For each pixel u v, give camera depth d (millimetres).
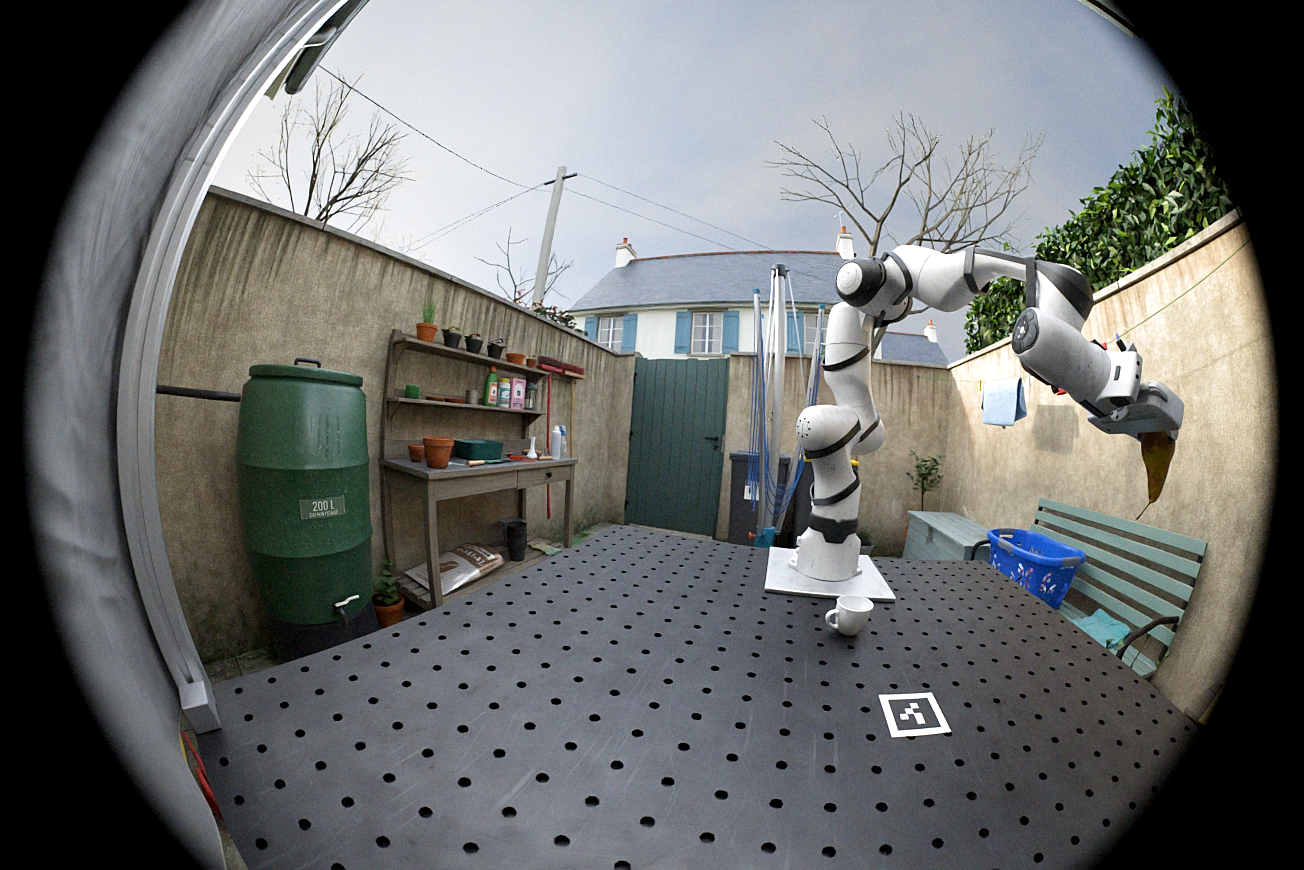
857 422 678
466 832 122
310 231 917
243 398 615
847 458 668
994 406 1412
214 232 480
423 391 1707
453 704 270
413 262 1481
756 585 683
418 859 79
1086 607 624
